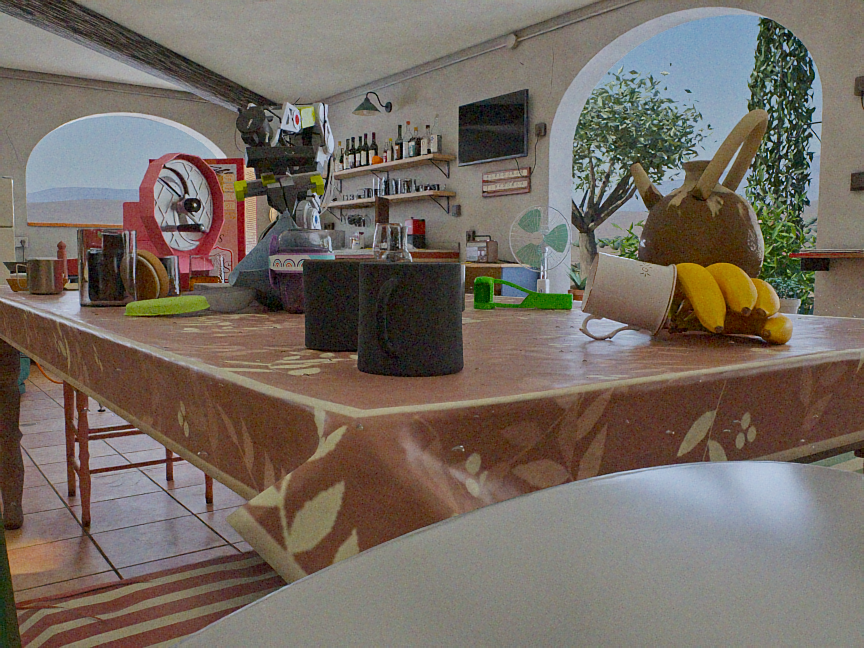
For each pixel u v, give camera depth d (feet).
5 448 7.767
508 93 16.987
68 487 8.943
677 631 0.465
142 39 17.609
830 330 3.402
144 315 4.028
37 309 4.241
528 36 16.735
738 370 2.023
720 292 2.725
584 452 1.757
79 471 8.246
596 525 0.629
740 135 3.321
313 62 19.943
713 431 2.040
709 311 2.661
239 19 16.389
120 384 2.839
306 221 5.262
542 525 0.640
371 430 1.341
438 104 19.591
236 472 1.935
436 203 19.848
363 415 1.362
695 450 2.002
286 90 23.262
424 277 1.983
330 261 2.513
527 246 15.172
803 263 11.292
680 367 2.066
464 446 1.541
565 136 16.676
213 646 0.562
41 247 21.416
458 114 18.466
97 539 7.586
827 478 0.789
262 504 1.326
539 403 1.606
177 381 2.199
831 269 11.683
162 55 18.430
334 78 21.697
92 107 21.946
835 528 0.605
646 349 2.650
